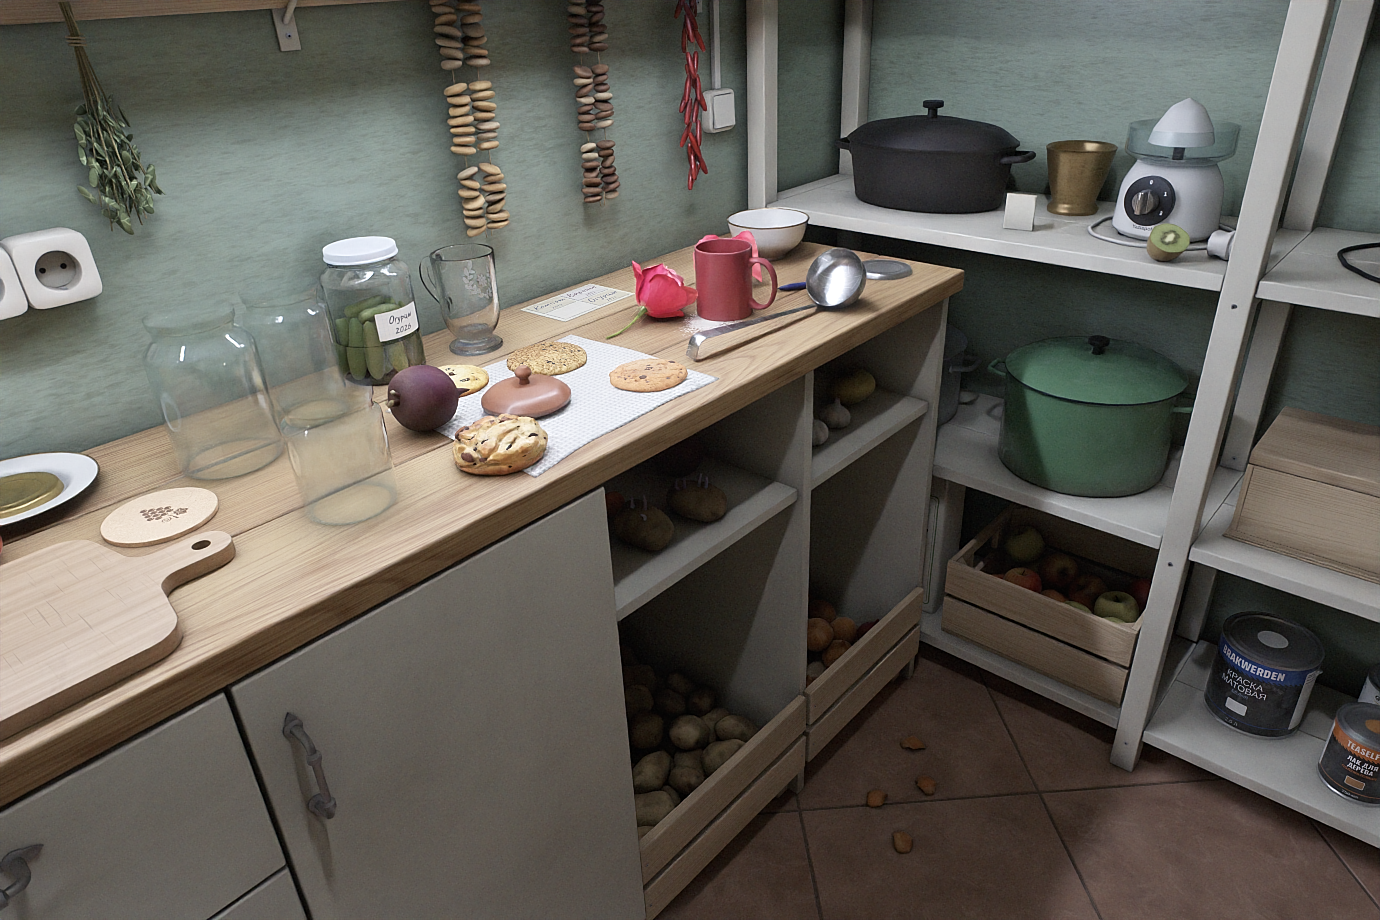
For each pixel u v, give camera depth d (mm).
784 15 1680
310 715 780
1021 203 1462
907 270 1453
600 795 1136
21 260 893
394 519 860
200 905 753
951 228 1507
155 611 721
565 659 1010
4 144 889
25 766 619
